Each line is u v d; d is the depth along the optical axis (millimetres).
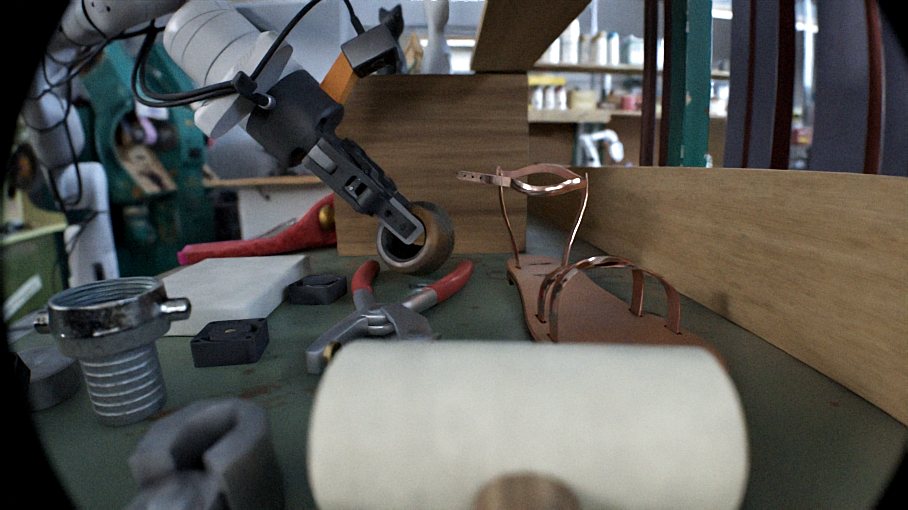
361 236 470
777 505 112
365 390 99
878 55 473
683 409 92
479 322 269
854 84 498
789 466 128
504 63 802
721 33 4818
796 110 2541
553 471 89
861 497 107
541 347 113
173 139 2862
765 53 475
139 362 154
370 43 328
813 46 4816
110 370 145
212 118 278
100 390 145
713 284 279
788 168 493
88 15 306
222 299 253
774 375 191
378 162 454
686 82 391
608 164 2774
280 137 323
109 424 149
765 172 225
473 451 91
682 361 103
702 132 402
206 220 3307
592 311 263
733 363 206
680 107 402
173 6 325
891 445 127
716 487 86
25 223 1953
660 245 352
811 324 194
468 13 4599
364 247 473
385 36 328
